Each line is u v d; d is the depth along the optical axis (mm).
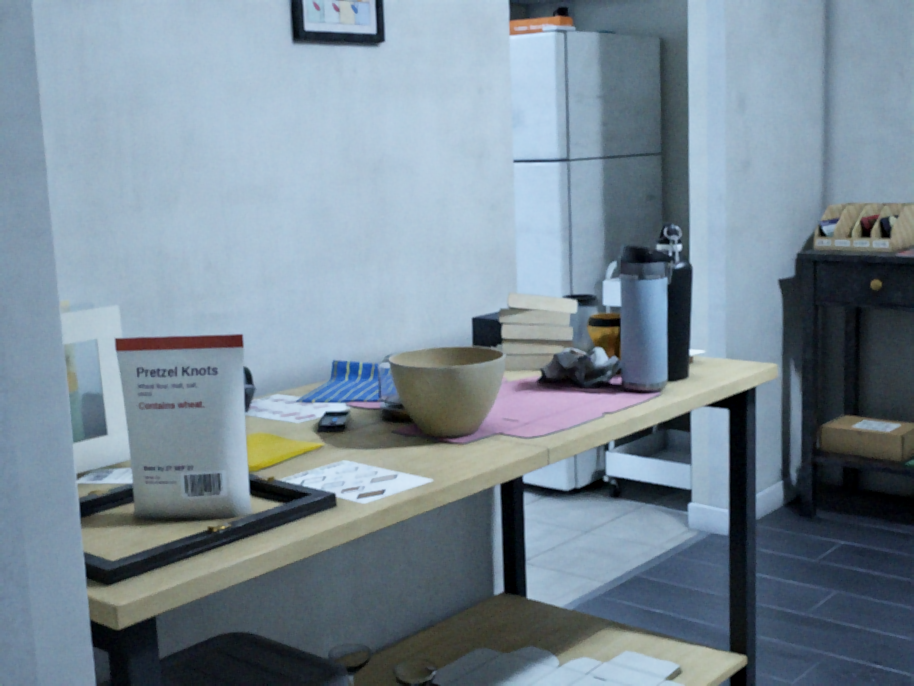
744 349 3787
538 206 4067
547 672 2400
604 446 4322
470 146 2726
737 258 3707
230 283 2245
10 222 1098
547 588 3411
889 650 2931
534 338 2426
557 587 3415
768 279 3873
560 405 2098
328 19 2368
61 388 1150
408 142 2574
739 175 3676
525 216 4108
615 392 2183
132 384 1535
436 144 2641
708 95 3608
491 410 2080
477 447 1853
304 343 2395
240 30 2217
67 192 1978
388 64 2511
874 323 4094
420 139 2601
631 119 4289
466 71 2696
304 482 1699
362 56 2453
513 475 1776
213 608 2275
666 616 3184
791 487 4102
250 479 1660
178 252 2152
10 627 1129
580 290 4135
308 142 2362
